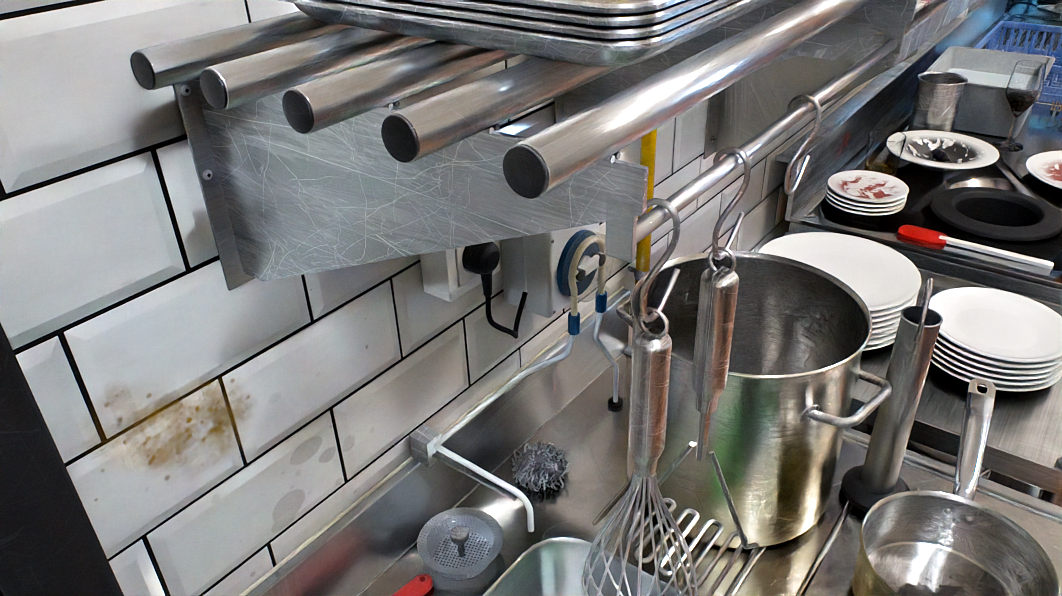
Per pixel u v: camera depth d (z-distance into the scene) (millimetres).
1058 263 1472
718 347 550
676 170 1286
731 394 813
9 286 522
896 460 942
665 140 1218
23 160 507
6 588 173
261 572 789
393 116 374
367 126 482
